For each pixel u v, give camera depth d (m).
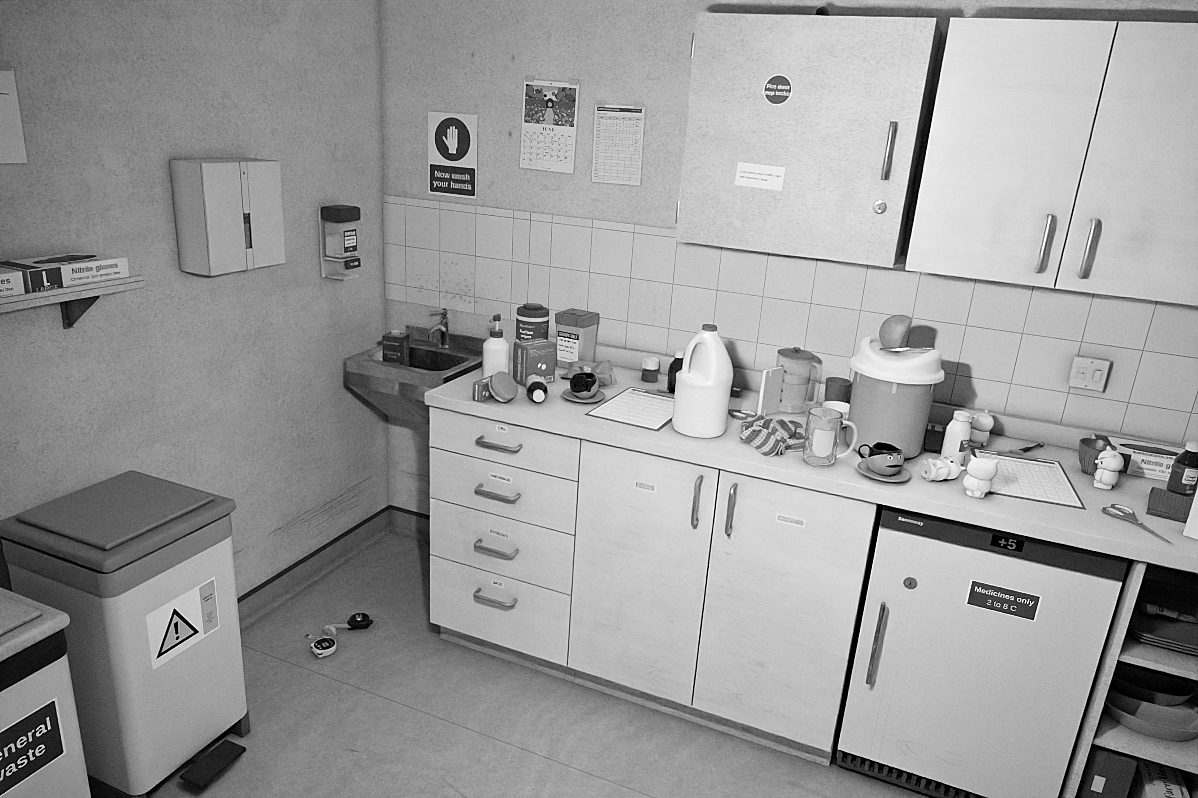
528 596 2.564
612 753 2.385
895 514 2.088
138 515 1.993
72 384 2.118
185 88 2.261
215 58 2.330
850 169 2.175
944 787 2.262
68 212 2.028
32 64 1.890
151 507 2.035
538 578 2.530
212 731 2.216
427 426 3.324
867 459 2.106
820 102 2.159
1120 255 1.975
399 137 3.014
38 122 1.925
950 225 2.099
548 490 2.428
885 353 2.215
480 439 2.448
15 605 1.791
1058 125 1.952
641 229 2.748
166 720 2.062
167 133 2.236
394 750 2.340
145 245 2.236
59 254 2.026
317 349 2.932
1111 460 2.091
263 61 2.485
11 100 1.861
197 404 2.493
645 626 2.426
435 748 2.358
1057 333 2.355
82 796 1.925
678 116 2.607
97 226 2.102
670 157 2.652
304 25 2.606
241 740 2.338
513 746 2.385
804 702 2.290
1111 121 1.910
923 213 2.115
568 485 2.396
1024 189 2.014
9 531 1.922
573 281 2.895
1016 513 1.947
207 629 2.132
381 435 3.373
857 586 2.138
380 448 3.383
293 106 2.625
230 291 2.530
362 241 3.047
